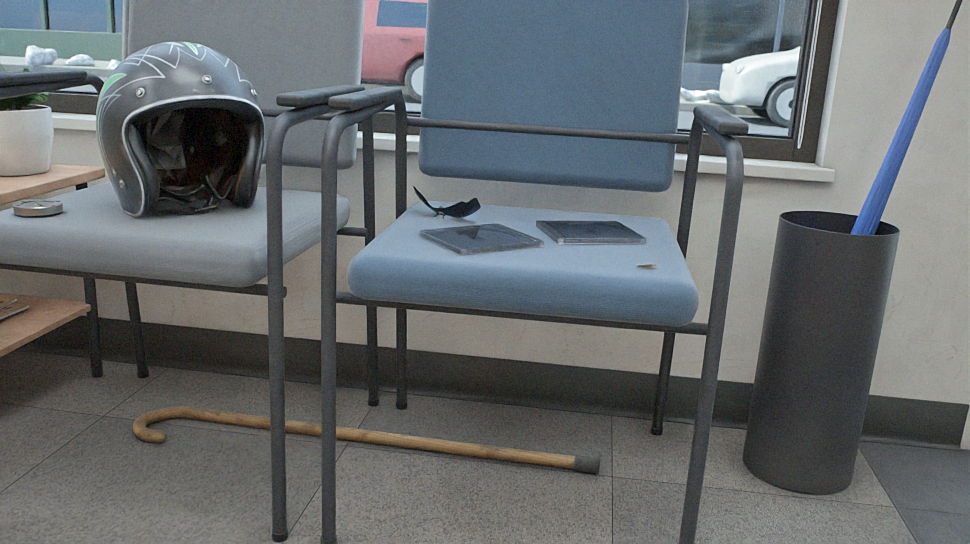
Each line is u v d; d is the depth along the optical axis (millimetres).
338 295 1172
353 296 1170
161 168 1378
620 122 1461
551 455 1503
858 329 1374
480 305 1104
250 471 1442
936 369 1627
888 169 1412
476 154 1497
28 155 1546
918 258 1575
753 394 1527
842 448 1440
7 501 1305
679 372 1704
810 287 1375
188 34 1546
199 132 1395
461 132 1495
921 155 1525
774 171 1549
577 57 1457
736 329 1663
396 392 1794
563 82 1465
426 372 1780
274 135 1097
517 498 1404
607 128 1465
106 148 1224
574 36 1453
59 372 1799
